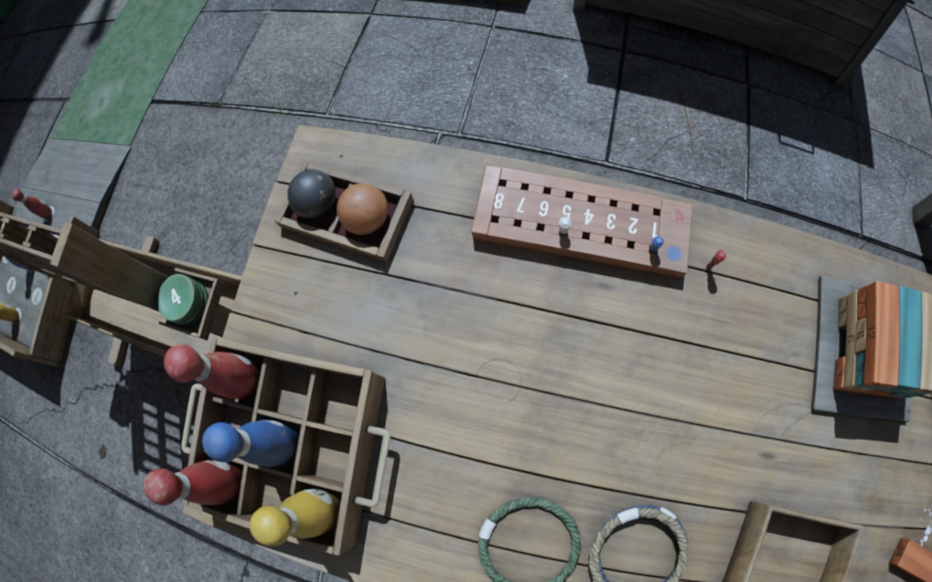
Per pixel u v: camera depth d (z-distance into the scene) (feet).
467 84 5.825
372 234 2.812
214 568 4.757
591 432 2.538
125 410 5.211
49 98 6.545
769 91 5.619
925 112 5.436
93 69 6.519
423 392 2.638
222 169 5.811
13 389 5.381
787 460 2.417
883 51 5.698
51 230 2.251
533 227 2.681
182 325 3.117
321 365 2.418
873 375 2.070
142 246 5.671
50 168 6.036
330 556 2.470
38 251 2.231
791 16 4.864
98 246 2.398
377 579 2.430
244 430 2.084
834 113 5.489
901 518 2.253
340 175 2.838
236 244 5.569
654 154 5.479
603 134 5.568
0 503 5.015
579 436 2.537
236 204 5.687
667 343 2.610
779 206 5.255
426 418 2.607
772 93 5.603
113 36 6.655
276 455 2.236
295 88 6.000
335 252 2.841
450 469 2.542
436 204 2.864
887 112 5.459
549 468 2.512
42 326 5.011
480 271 2.761
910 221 5.100
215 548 4.816
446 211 2.853
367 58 6.022
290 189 2.659
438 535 2.468
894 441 2.368
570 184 2.721
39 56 6.874
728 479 2.426
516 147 5.633
